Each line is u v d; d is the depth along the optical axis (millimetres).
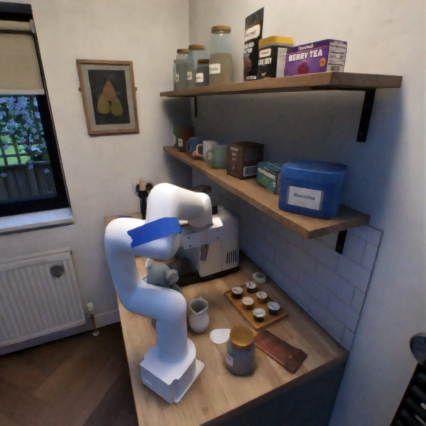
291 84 584
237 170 999
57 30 1360
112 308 2052
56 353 1826
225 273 1176
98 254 1860
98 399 1540
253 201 808
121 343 1908
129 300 655
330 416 939
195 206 656
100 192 1724
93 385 1618
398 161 608
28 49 1403
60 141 1535
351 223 659
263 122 1064
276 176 813
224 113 1355
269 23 939
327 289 864
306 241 924
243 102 1176
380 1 588
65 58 1413
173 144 1813
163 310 633
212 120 1498
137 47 1532
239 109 1216
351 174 728
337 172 620
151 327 909
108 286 1975
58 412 1470
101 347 1875
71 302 1795
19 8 1340
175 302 638
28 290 1644
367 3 615
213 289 1095
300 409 820
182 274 1106
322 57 596
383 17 588
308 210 670
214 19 1300
